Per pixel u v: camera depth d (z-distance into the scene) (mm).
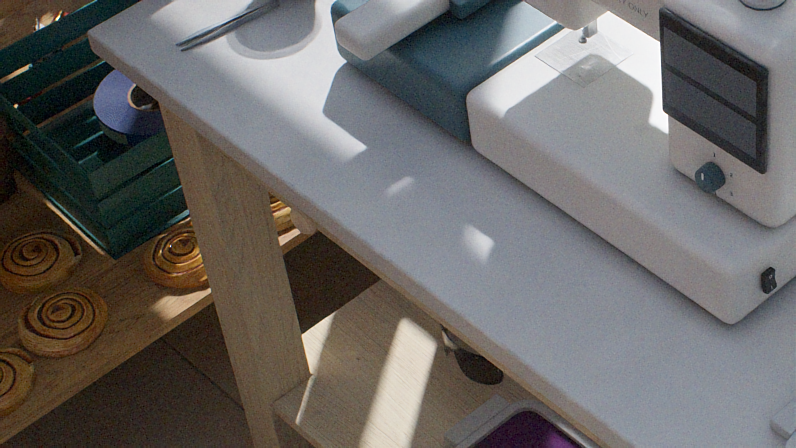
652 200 1838
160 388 2849
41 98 2832
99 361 2556
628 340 1833
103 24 2164
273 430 2577
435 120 2021
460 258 1909
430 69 1981
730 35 1679
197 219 2349
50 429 2801
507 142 1936
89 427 2802
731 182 1794
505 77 1962
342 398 2544
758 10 1689
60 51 2976
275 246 2394
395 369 2576
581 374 1805
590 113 1923
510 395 2542
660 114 1920
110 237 2650
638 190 1848
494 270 1897
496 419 2501
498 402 2517
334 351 2600
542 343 1832
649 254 1857
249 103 2070
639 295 1871
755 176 1761
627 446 1756
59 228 2724
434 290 1881
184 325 2932
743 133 1726
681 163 1837
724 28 1682
